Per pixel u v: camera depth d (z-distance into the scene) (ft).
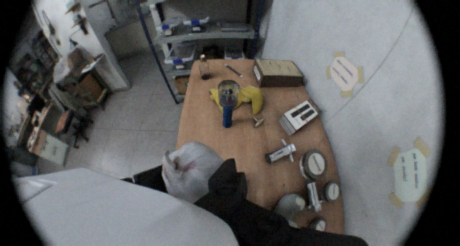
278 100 1.347
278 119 1.203
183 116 1.228
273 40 2.360
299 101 1.344
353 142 0.711
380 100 0.430
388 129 0.354
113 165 3.335
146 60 7.311
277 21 1.984
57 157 2.299
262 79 1.337
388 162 0.308
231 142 1.074
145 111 4.771
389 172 0.277
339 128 0.909
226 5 2.857
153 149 3.842
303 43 1.376
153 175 0.246
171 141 4.040
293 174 0.886
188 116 1.228
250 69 1.670
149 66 6.797
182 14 2.999
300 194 0.779
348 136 0.781
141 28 6.100
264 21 2.653
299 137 1.081
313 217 0.638
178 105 4.930
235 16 3.177
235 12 3.058
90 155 3.386
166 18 3.021
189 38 2.669
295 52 1.629
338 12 0.620
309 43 1.247
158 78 6.007
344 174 0.754
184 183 0.206
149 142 3.983
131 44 6.933
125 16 6.080
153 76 6.143
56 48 1.881
